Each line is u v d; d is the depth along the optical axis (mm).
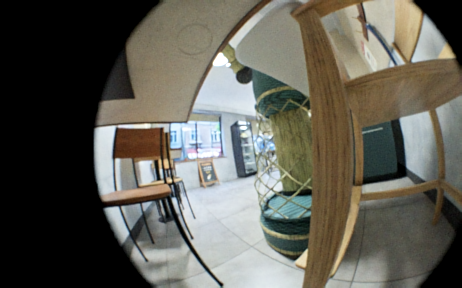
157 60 80
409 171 676
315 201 91
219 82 2495
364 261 235
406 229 251
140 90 101
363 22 453
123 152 166
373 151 969
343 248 134
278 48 201
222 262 331
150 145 348
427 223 169
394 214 410
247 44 170
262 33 150
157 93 157
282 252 415
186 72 162
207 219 823
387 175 916
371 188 901
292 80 347
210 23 83
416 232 186
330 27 1322
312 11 89
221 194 1791
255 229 692
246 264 345
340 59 248
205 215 909
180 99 238
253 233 639
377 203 619
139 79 76
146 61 59
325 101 88
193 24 67
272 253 433
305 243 385
